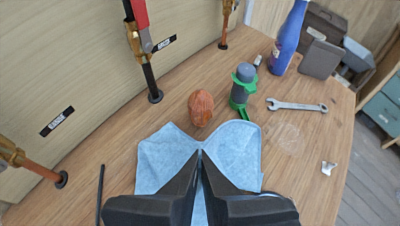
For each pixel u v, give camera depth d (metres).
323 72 0.320
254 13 0.562
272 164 0.228
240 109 0.283
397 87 0.735
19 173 0.158
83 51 0.175
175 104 0.292
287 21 0.263
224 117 0.276
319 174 0.214
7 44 0.094
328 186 0.202
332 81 0.341
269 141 0.249
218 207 0.059
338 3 1.121
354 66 1.086
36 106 0.151
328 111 0.285
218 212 0.059
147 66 0.235
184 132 0.259
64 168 0.216
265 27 0.747
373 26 0.954
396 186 0.813
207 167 0.093
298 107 0.283
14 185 0.155
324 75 0.325
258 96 0.304
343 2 1.077
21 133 0.145
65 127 0.204
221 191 0.070
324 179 0.208
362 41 1.112
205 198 0.096
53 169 0.213
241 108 0.285
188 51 0.354
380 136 1.108
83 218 0.178
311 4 1.234
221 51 0.388
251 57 0.377
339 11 1.155
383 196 0.795
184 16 0.283
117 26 0.195
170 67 0.337
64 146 0.216
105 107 0.254
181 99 0.299
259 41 0.424
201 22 0.330
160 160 0.205
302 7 0.232
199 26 0.333
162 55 0.299
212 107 0.224
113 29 0.193
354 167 0.964
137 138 0.252
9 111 0.121
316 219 0.177
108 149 0.240
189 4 0.274
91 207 0.188
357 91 1.117
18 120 0.135
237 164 0.218
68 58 0.162
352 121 0.270
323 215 0.179
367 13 0.944
